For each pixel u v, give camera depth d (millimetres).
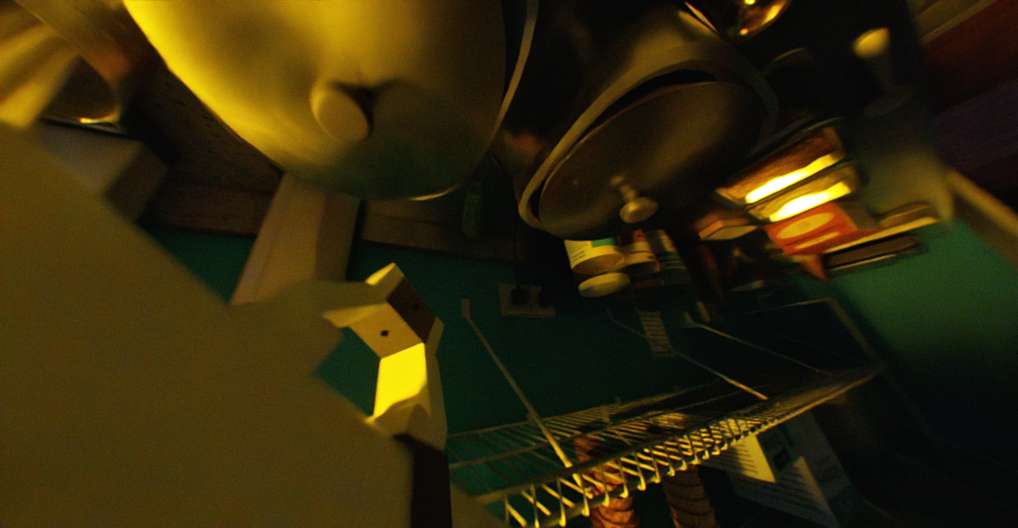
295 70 108
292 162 159
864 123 367
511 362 522
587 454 282
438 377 63
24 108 136
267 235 286
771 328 1230
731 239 742
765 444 360
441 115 134
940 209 638
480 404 457
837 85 310
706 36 124
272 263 270
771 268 962
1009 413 713
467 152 163
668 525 501
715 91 132
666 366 731
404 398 59
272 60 104
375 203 488
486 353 508
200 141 331
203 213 384
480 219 500
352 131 116
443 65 112
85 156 258
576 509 170
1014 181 1845
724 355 906
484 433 437
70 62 154
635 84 136
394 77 114
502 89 127
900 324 898
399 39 101
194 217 377
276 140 142
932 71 1028
